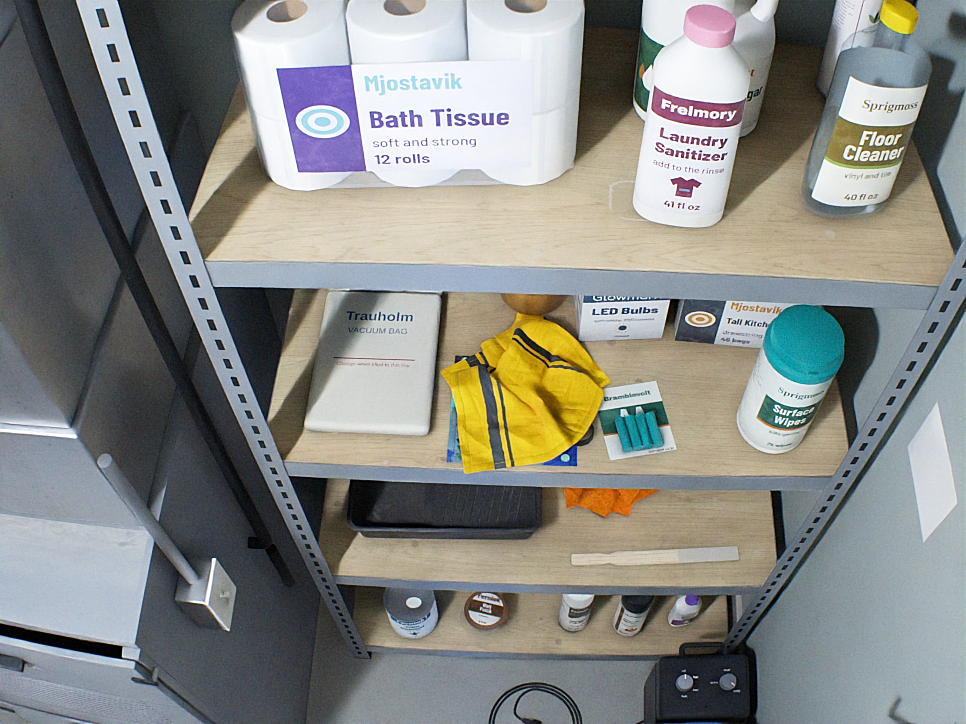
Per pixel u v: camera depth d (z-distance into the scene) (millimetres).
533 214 954
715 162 863
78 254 955
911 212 962
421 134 911
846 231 943
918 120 1098
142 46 1075
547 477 1271
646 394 1329
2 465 1021
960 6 923
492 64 841
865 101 813
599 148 1012
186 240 895
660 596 2026
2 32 730
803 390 1135
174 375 1108
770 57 938
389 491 1713
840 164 885
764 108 1057
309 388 1341
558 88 879
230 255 928
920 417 1101
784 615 1668
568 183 980
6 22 734
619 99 1062
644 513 1685
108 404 1030
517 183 974
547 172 966
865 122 834
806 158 1007
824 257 921
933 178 1060
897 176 995
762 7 932
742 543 1645
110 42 690
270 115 893
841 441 1280
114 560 1105
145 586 1087
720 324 1339
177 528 1208
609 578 1613
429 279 936
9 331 808
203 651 1298
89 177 830
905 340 1163
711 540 1650
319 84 855
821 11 1112
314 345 1385
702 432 1293
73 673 1121
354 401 1301
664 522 1674
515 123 902
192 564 1216
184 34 1190
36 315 864
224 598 1260
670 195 906
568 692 1999
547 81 864
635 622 1896
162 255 1185
